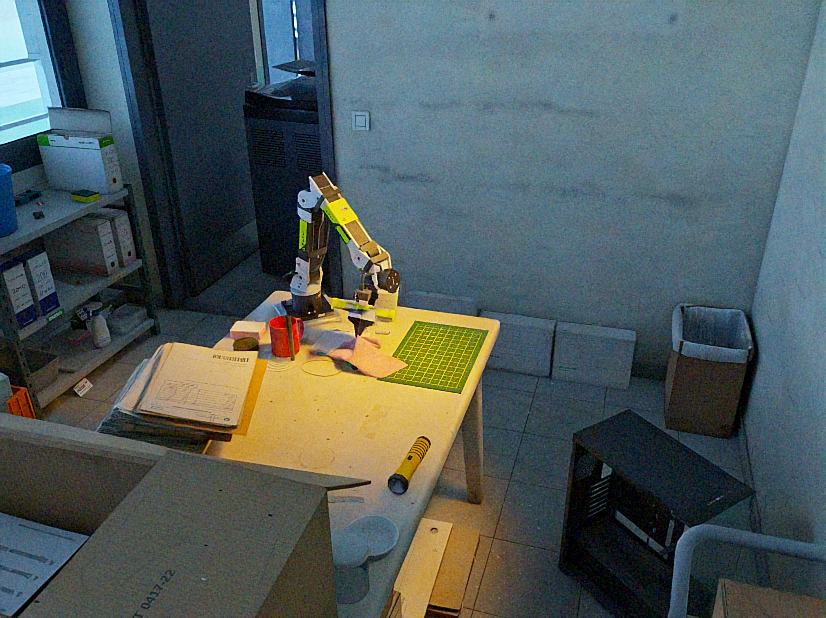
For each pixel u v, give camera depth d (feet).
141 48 11.237
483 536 7.893
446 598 6.940
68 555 3.653
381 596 4.311
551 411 9.983
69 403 10.297
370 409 6.019
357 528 4.750
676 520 6.705
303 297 7.333
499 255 10.568
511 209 10.196
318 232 7.062
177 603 2.665
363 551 4.131
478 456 7.956
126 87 11.168
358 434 5.713
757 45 8.392
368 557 4.261
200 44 12.454
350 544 4.180
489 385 10.591
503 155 9.885
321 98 10.276
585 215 9.911
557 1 8.826
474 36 9.303
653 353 10.520
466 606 7.062
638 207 9.643
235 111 13.802
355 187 10.784
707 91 8.767
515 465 8.963
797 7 8.110
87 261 10.785
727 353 8.794
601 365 10.373
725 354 8.802
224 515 3.068
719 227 9.440
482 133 9.837
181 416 5.166
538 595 7.171
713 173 9.165
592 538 7.290
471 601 7.115
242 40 13.722
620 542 7.237
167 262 12.508
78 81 11.326
